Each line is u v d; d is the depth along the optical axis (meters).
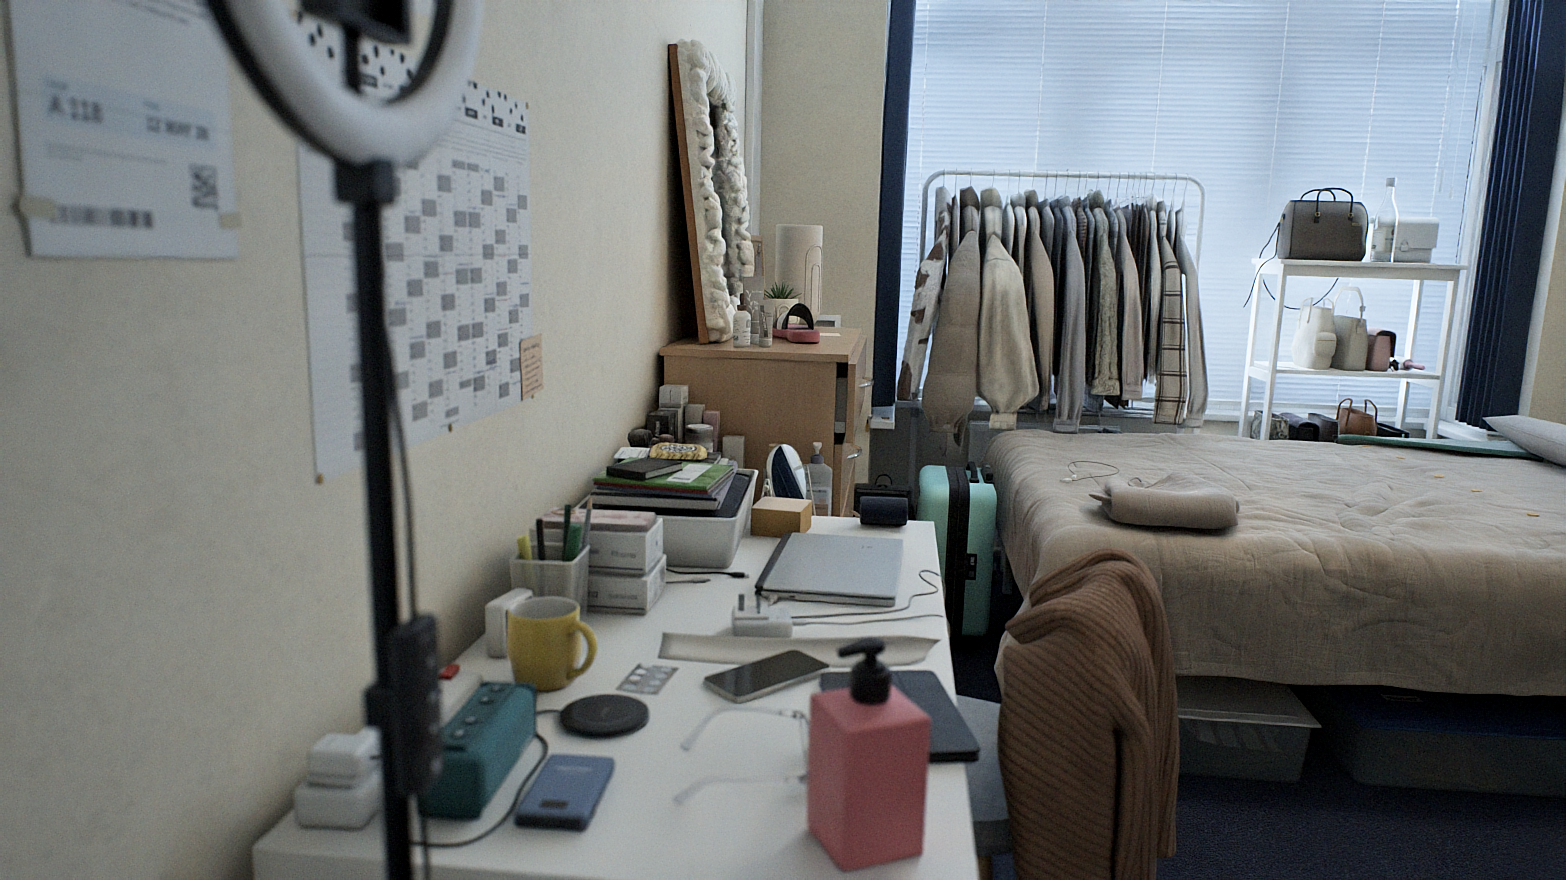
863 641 0.867
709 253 2.424
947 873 0.859
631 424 2.174
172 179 0.769
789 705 1.168
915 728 0.853
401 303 1.138
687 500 1.646
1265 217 4.154
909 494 3.736
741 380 2.351
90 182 0.691
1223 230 4.174
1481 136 4.043
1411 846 2.269
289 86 0.454
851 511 2.862
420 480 1.206
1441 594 2.298
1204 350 3.674
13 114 0.629
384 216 1.092
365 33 0.531
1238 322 4.232
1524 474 3.196
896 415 4.416
